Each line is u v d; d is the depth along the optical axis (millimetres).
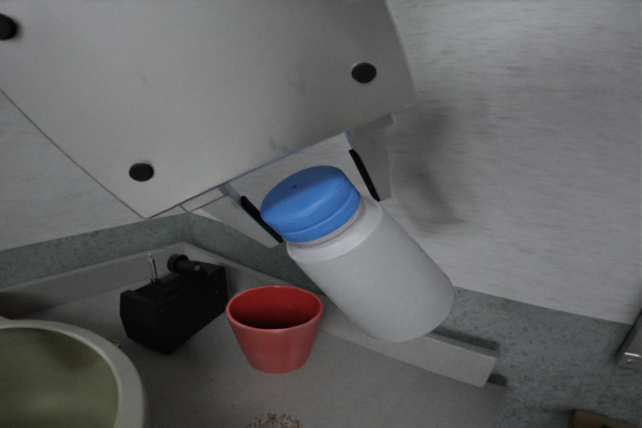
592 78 234
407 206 376
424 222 368
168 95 69
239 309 385
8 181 378
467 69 300
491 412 284
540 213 293
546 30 245
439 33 305
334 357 395
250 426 271
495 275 332
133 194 84
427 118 338
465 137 320
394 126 362
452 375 347
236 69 69
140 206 87
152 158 79
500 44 274
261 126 81
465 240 345
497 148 304
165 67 64
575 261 280
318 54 72
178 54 63
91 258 509
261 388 332
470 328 361
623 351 241
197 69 67
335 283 136
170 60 64
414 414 293
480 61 291
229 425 270
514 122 288
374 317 150
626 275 250
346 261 126
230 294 550
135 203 86
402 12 320
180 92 69
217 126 78
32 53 51
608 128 238
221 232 604
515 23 259
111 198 522
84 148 71
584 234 271
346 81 79
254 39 66
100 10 51
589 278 273
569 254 283
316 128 86
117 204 533
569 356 293
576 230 275
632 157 230
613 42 211
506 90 285
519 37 262
